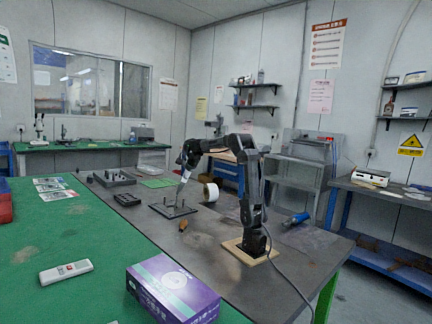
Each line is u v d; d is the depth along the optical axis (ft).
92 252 2.558
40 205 3.613
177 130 15.097
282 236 3.279
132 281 1.958
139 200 4.041
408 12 7.180
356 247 7.137
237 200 4.602
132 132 12.086
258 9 10.739
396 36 7.277
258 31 10.985
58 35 9.769
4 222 2.947
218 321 1.790
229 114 12.662
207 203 4.309
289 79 10.066
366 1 7.810
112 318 1.722
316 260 2.730
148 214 3.662
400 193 6.090
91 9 10.417
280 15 10.074
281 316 1.866
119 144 11.065
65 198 4.013
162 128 14.311
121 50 11.793
